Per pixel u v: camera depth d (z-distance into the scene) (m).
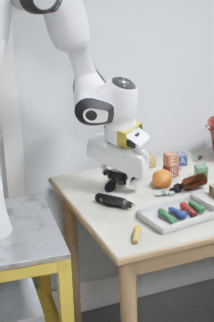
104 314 2.433
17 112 2.115
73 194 2.072
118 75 2.217
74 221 2.212
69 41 1.796
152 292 2.538
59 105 2.174
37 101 2.142
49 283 2.176
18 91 2.108
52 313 2.060
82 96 1.922
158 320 2.390
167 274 2.537
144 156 1.999
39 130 2.176
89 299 2.442
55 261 1.755
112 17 2.145
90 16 2.117
